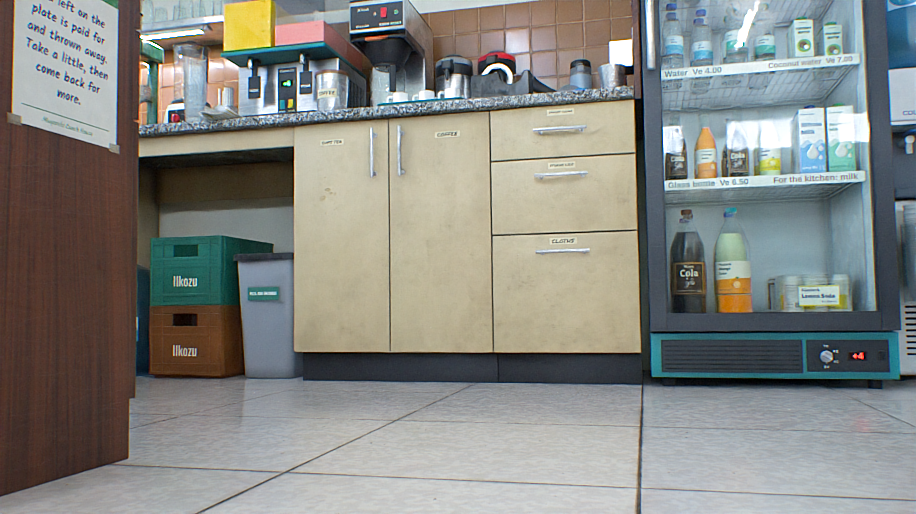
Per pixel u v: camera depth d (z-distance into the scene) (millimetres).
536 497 962
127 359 1251
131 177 1274
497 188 2360
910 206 2197
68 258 1129
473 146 2387
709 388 2163
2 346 1009
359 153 2480
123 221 1251
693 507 905
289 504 943
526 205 2334
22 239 1046
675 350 2191
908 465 1120
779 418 1588
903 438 1340
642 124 2863
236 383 2487
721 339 2165
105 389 1198
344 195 2485
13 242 1031
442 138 2413
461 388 2248
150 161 3141
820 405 1779
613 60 2386
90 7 1188
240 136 2602
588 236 2282
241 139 2601
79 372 1145
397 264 2426
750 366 2140
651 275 2197
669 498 948
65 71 1132
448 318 2374
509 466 1149
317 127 2522
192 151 2645
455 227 2386
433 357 2451
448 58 2827
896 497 939
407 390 2213
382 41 2711
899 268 2294
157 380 2630
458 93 2444
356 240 2465
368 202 2462
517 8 3001
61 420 1107
